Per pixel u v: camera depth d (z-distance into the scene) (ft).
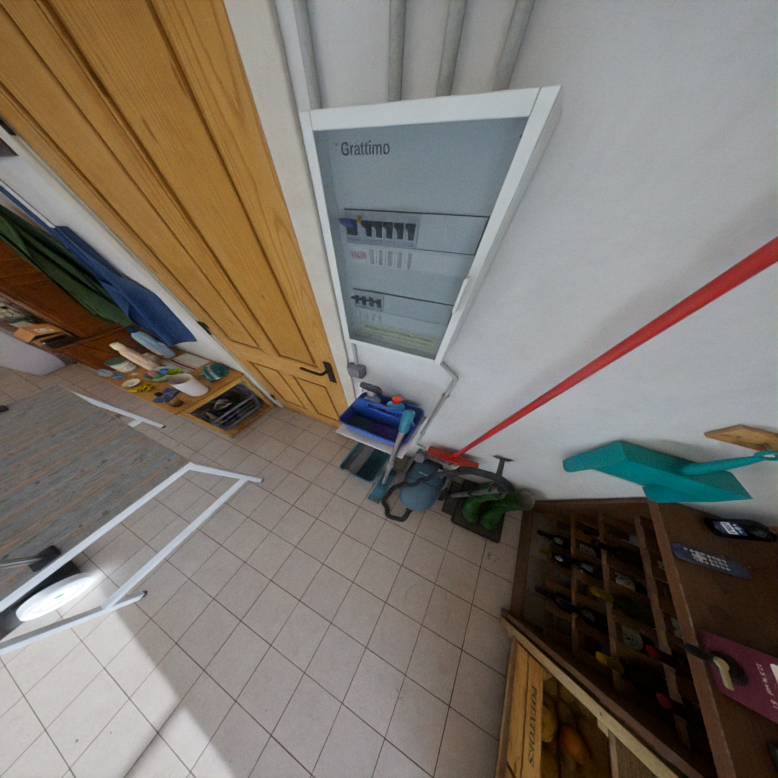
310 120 0.728
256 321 2.696
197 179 1.401
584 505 3.154
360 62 0.761
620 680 2.089
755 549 1.942
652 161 0.694
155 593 3.528
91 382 7.157
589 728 2.401
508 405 2.043
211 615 3.355
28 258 3.003
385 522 4.291
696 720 1.599
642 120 0.645
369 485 4.811
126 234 2.226
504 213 0.726
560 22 0.579
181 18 0.844
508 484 2.290
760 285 0.818
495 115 0.573
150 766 2.489
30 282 3.631
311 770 2.480
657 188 0.732
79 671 2.964
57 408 3.562
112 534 4.107
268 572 3.729
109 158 1.540
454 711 2.765
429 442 3.823
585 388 1.529
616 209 0.805
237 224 1.571
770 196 0.663
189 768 2.482
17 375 7.377
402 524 4.269
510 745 2.374
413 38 0.683
